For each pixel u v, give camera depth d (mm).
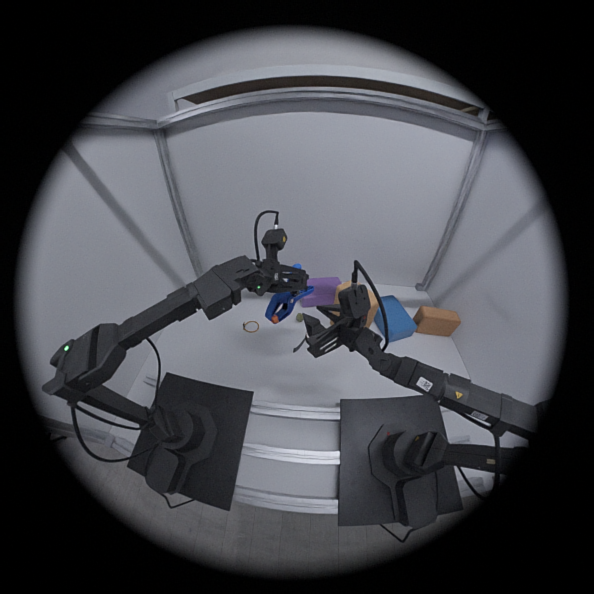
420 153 515
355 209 756
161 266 768
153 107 751
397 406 485
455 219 638
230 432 453
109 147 350
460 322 634
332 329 317
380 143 529
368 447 401
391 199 689
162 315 221
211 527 646
